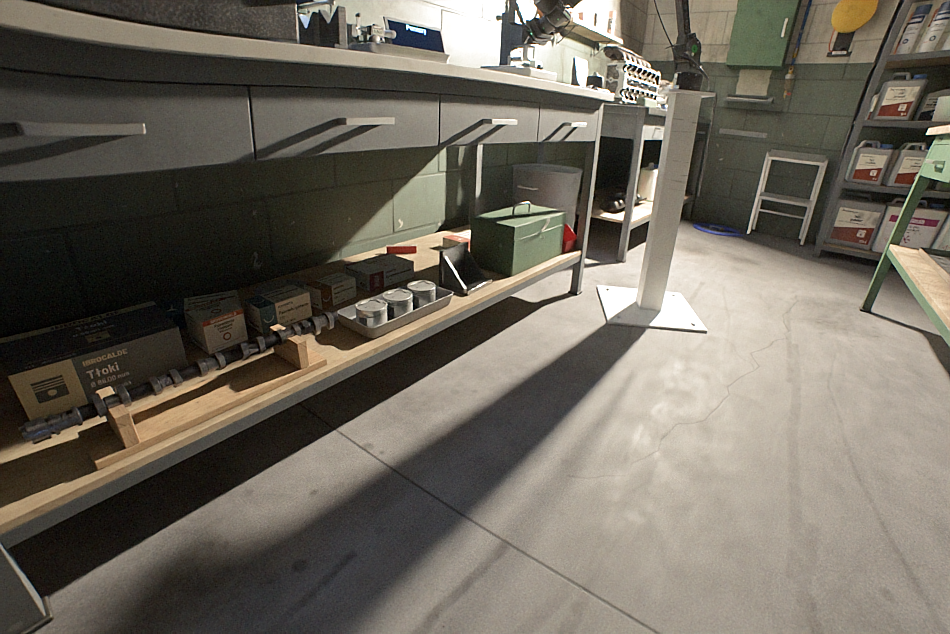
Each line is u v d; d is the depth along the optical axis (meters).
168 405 0.851
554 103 1.503
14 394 0.879
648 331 1.806
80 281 1.136
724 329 1.851
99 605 0.708
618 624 0.725
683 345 1.704
